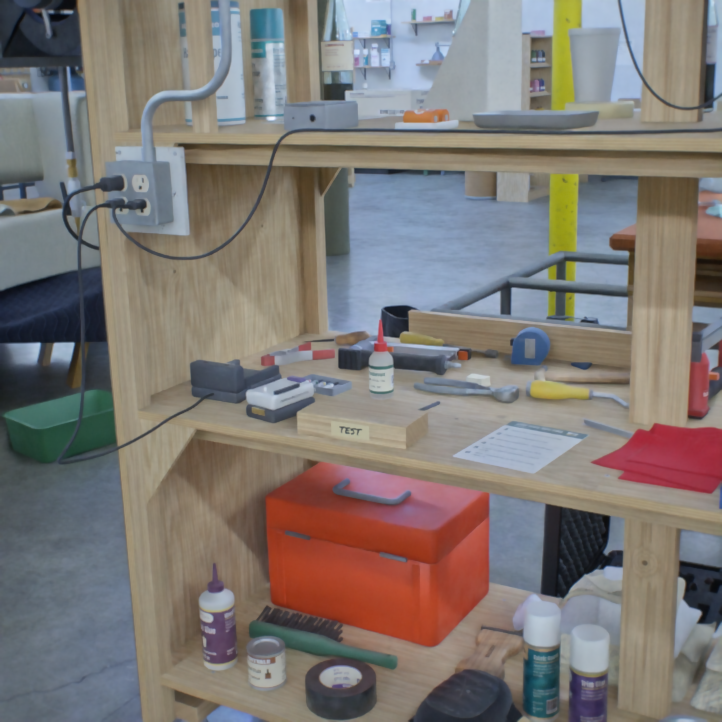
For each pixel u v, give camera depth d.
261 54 2.080
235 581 2.370
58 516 3.444
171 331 2.091
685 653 2.034
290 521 2.297
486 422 1.852
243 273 2.272
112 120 1.842
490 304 6.228
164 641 2.116
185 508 2.189
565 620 2.113
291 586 2.339
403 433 1.728
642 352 1.788
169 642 2.130
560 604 2.158
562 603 2.354
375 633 2.253
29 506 3.529
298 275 2.453
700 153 1.408
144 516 2.032
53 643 2.682
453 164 1.589
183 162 1.782
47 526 3.371
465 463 1.668
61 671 2.556
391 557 2.176
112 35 1.817
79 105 4.725
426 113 1.646
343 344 2.390
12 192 12.673
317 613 2.320
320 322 2.483
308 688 1.981
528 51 10.176
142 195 1.771
